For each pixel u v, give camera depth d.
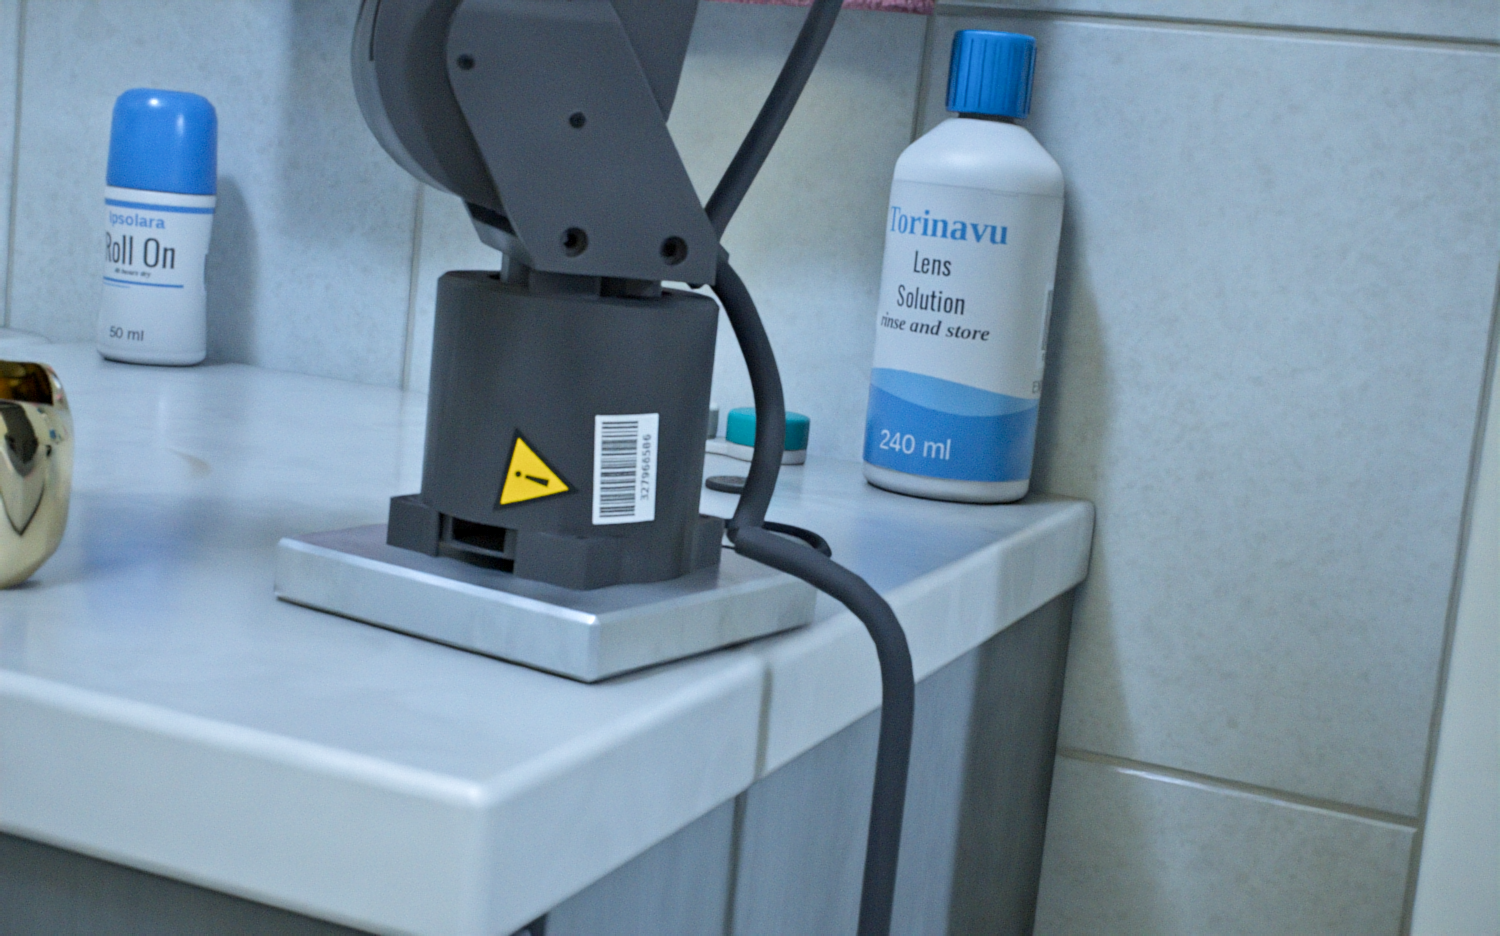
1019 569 0.629
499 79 0.397
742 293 0.455
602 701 0.393
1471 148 0.663
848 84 0.741
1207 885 0.716
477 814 0.334
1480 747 0.514
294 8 0.827
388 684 0.389
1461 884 0.518
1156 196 0.703
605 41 0.401
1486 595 0.510
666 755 0.397
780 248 0.756
